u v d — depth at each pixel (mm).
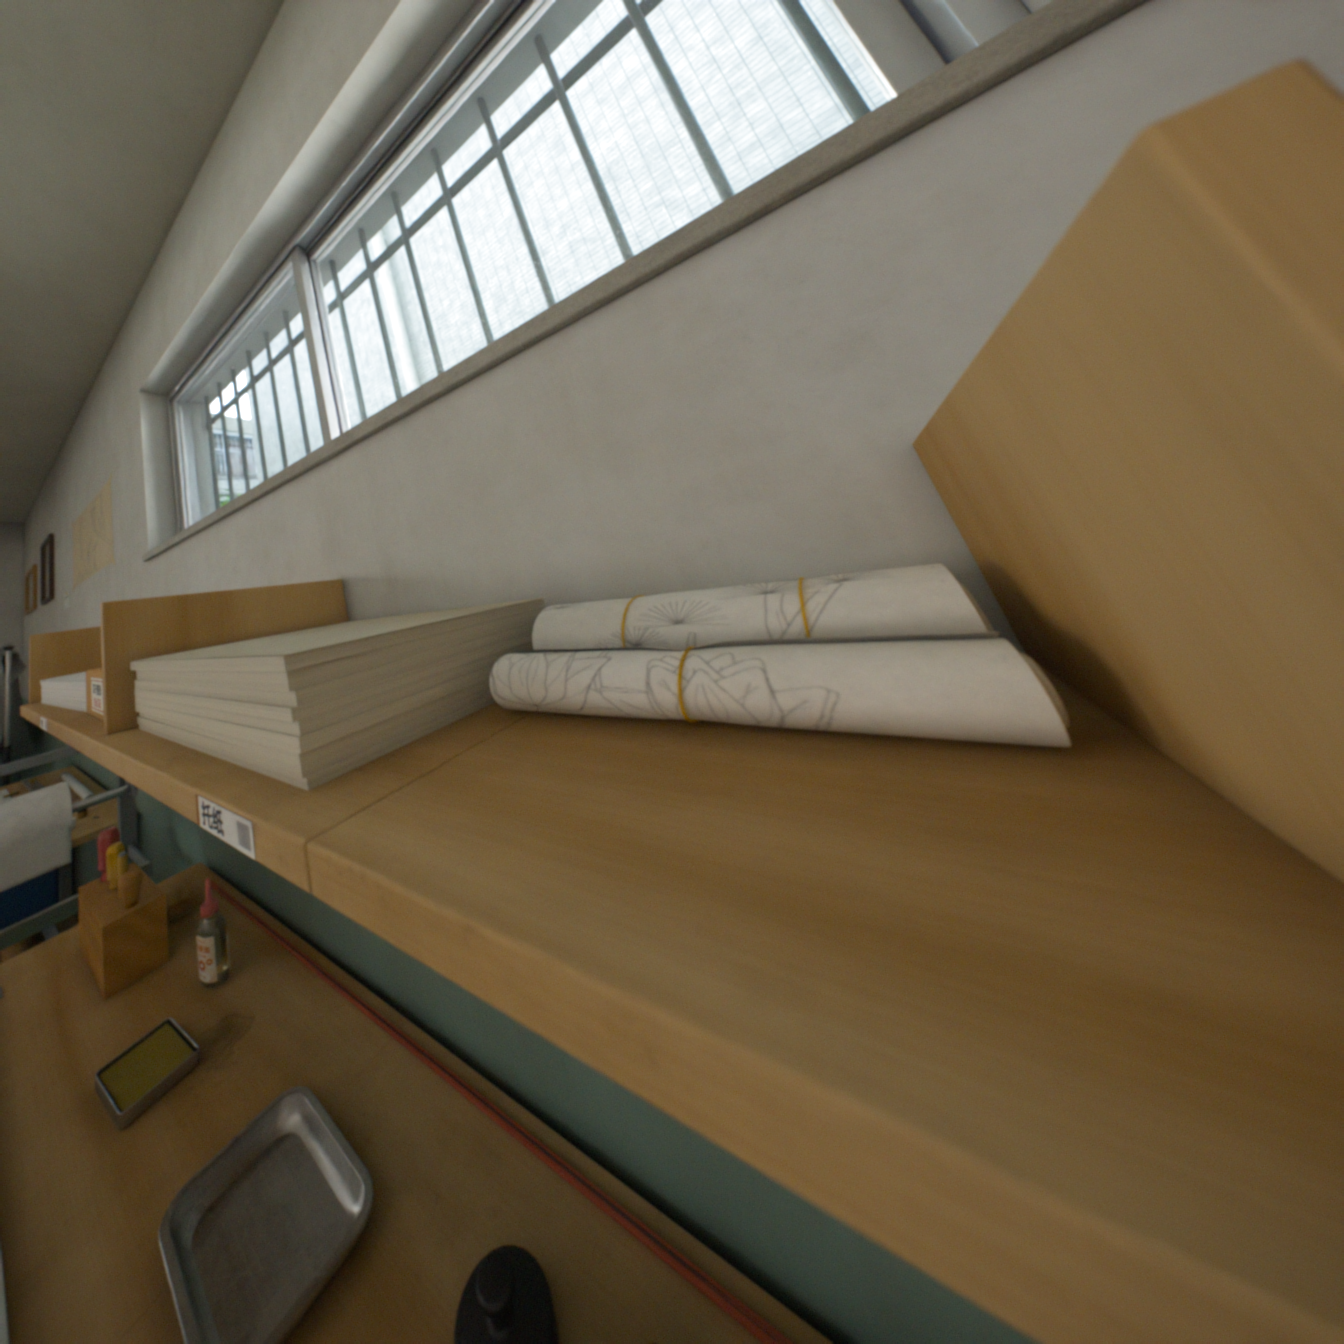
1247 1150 51
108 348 1700
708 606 249
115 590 1524
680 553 339
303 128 755
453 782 184
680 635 248
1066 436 100
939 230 254
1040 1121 56
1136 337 69
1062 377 91
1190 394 64
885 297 268
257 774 232
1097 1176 51
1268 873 86
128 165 1060
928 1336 241
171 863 1056
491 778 182
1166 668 104
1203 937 76
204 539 992
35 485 2933
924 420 255
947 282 251
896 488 262
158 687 360
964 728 143
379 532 581
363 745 227
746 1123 68
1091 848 98
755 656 188
